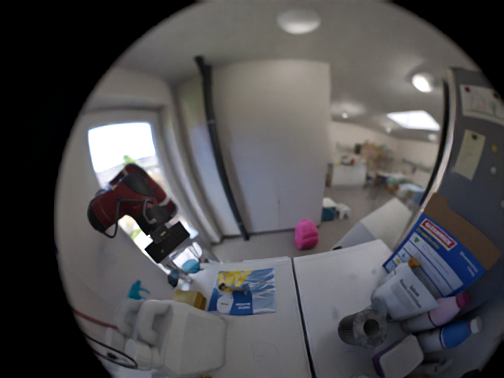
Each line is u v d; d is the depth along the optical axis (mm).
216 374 105
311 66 554
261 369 153
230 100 697
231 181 1267
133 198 105
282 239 1780
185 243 233
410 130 1756
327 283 402
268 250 1589
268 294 368
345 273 431
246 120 879
